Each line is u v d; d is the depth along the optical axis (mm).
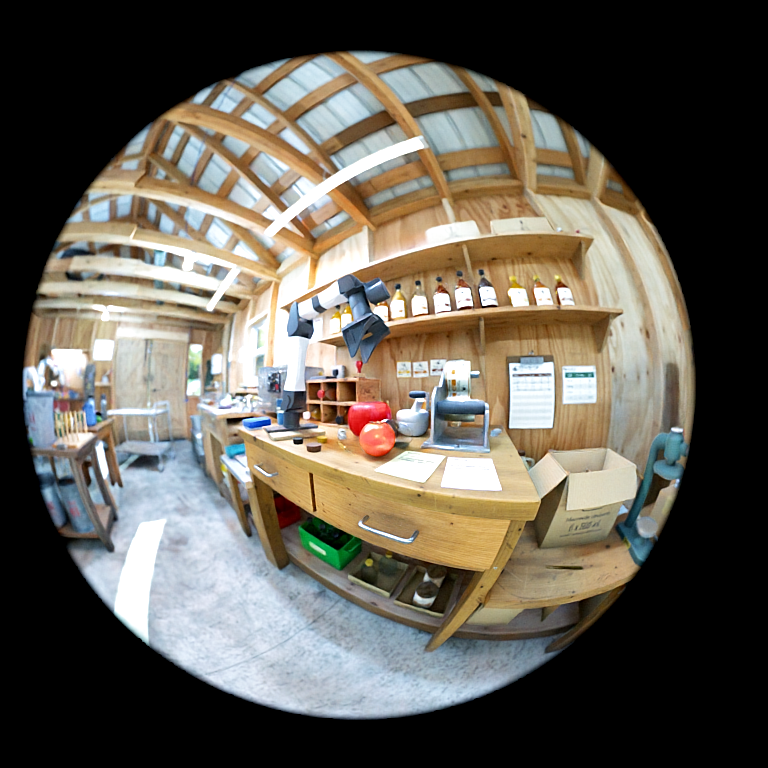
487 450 392
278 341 1826
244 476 753
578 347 452
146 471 1232
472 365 765
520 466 281
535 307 454
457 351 805
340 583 563
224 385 1847
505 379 677
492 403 710
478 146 382
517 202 544
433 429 492
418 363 916
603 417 358
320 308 613
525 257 557
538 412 570
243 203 1123
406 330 860
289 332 636
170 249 820
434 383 870
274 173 858
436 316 681
